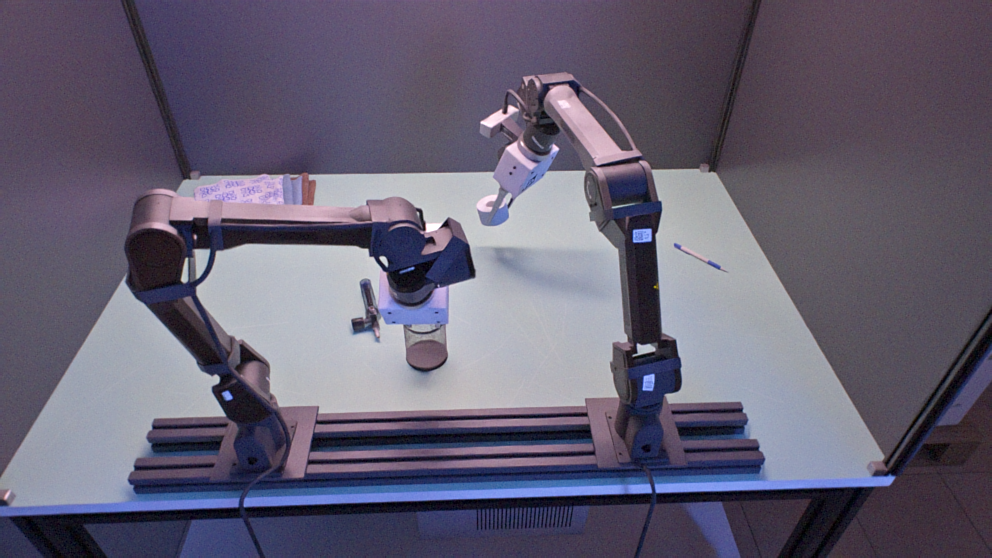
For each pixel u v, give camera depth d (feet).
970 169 2.851
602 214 2.945
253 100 5.187
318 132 5.389
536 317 4.289
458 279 2.878
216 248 2.379
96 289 4.223
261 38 4.878
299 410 3.492
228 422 3.453
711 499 3.521
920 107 3.152
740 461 3.310
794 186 4.363
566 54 5.054
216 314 4.284
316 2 4.729
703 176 5.680
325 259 4.741
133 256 2.334
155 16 4.747
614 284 4.553
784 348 4.091
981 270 2.802
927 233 3.121
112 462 3.415
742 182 5.178
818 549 3.987
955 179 2.938
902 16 3.270
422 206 5.284
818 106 4.051
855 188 3.685
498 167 4.065
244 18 4.780
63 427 3.584
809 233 4.185
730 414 3.522
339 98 5.206
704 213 5.240
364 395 3.771
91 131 4.209
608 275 4.629
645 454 3.249
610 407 3.525
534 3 4.797
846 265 3.787
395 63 5.042
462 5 4.784
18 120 3.530
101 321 4.225
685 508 5.625
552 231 5.033
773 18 4.613
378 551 5.306
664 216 5.203
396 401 3.739
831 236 3.935
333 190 5.456
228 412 2.949
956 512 6.492
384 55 4.998
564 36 4.963
